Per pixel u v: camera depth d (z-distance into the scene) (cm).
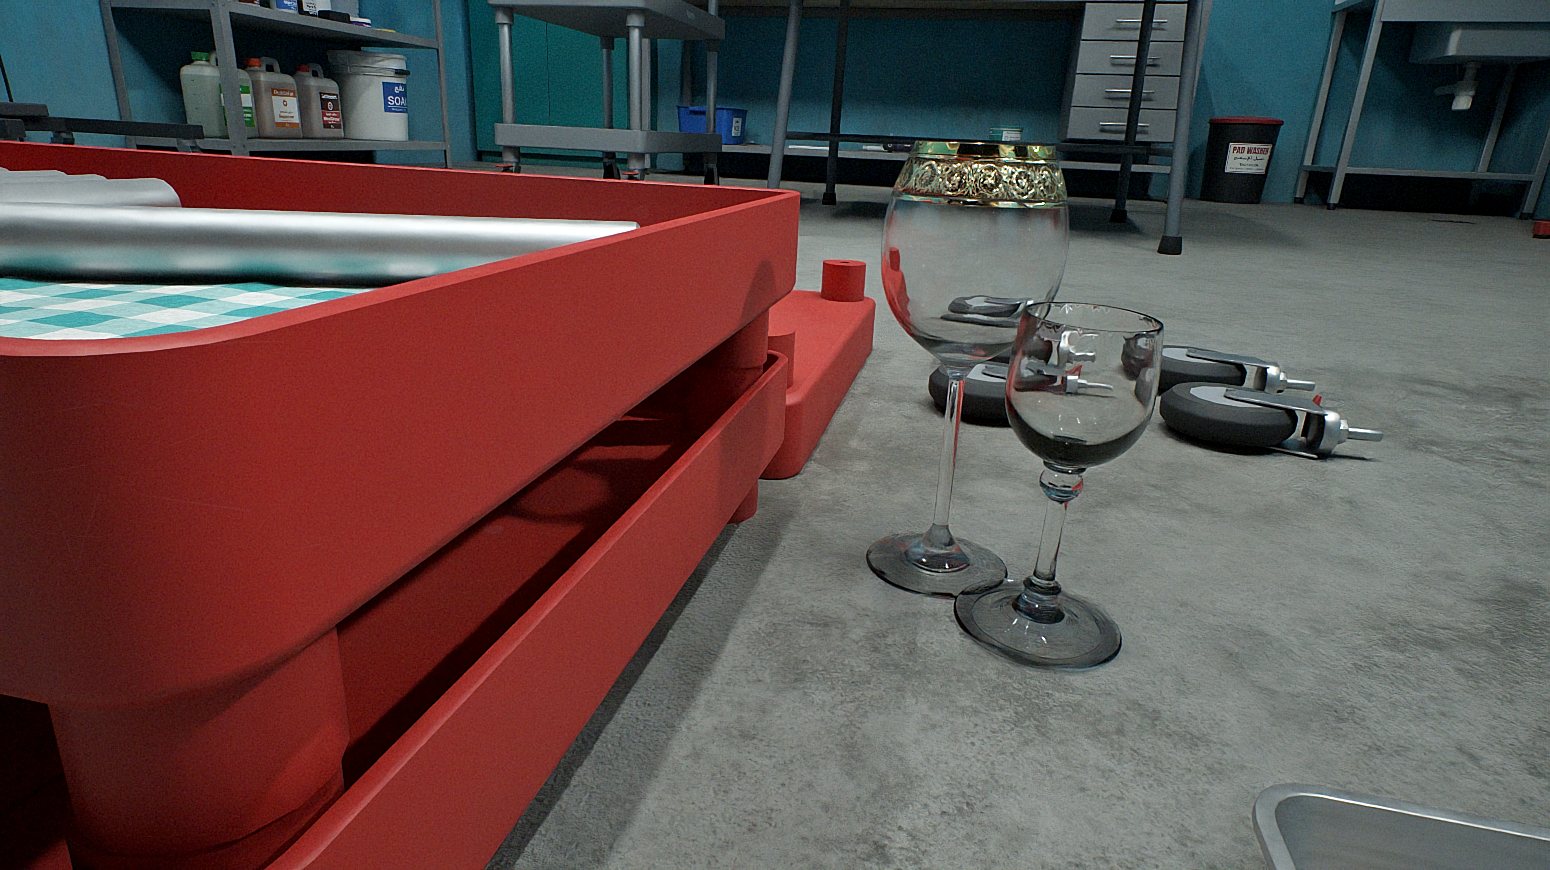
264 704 15.6
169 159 59.3
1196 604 45.0
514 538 37.7
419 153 450.0
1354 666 40.2
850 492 57.2
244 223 36.7
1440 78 415.4
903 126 477.4
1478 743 35.3
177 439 12.1
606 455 47.7
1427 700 38.0
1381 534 54.6
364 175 56.2
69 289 34.9
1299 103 431.4
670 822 29.3
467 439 18.5
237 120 285.7
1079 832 29.7
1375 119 426.0
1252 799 31.6
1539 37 362.2
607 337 25.0
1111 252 197.5
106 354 11.4
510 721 22.3
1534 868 25.9
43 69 270.7
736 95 493.5
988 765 32.7
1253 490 60.7
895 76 470.9
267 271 37.2
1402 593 47.2
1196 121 443.9
